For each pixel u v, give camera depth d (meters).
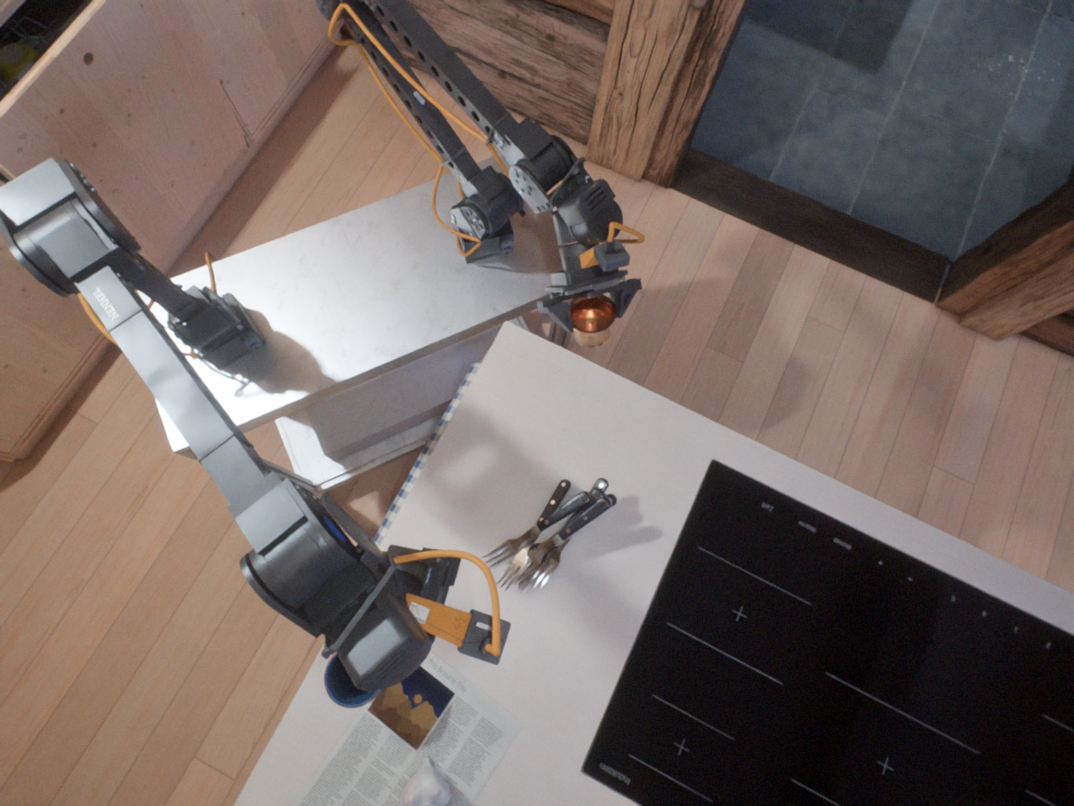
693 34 1.654
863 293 2.149
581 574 0.982
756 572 0.992
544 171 0.818
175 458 1.922
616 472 1.028
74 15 1.338
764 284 2.147
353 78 2.322
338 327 1.146
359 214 1.211
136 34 1.439
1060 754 0.936
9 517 1.860
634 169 2.192
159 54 1.533
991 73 2.417
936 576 0.999
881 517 1.022
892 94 2.378
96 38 1.348
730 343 2.084
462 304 1.167
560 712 0.928
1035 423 2.041
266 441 1.945
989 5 2.506
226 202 2.166
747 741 0.926
